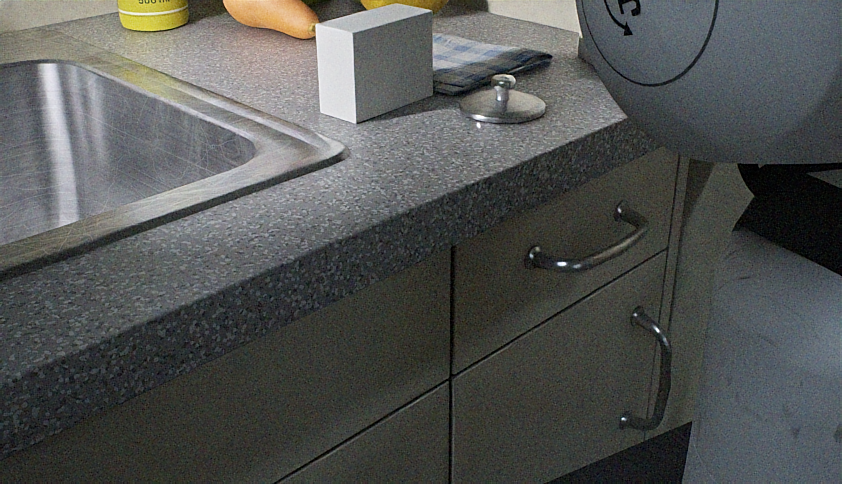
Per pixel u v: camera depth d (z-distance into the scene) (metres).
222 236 0.548
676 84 0.226
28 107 0.876
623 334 0.927
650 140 0.764
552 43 0.919
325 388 0.637
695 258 0.957
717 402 0.345
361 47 0.697
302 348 0.609
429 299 0.688
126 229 0.549
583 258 0.755
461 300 0.716
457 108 0.749
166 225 0.562
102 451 0.521
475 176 0.626
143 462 0.545
